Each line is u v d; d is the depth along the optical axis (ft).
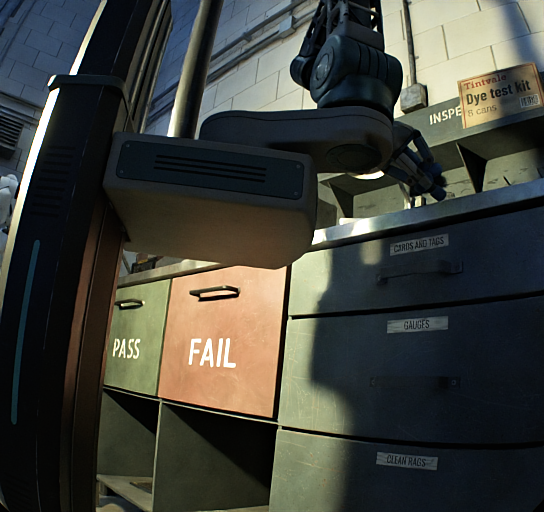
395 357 2.580
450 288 2.441
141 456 5.627
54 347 1.603
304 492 2.748
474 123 4.371
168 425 4.297
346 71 2.063
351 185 5.786
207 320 3.984
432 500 2.117
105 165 1.886
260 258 2.593
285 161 1.933
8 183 8.313
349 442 2.632
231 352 3.643
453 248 2.490
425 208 2.625
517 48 4.738
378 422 2.533
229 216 2.016
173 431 4.321
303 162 1.946
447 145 4.592
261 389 3.293
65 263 1.685
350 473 2.555
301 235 2.161
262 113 2.133
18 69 12.032
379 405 2.563
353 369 2.770
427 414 2.325
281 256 2.517
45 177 1.742
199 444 4.493
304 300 3.223
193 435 4.466
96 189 1.826
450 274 2.463
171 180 1.855
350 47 2.068
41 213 1.700
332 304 3.032
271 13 9.152
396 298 2.686
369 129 1.988
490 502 1.856
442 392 2.301
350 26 2.196
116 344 5.173
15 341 1.558
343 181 5.704
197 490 4.367
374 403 2.591
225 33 10.442
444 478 2.119
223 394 3.580
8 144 11.060
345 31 2.193
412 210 2.690
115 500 5.598
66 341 1.648
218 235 2.279
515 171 4.454
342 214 6.152
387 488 2.344
